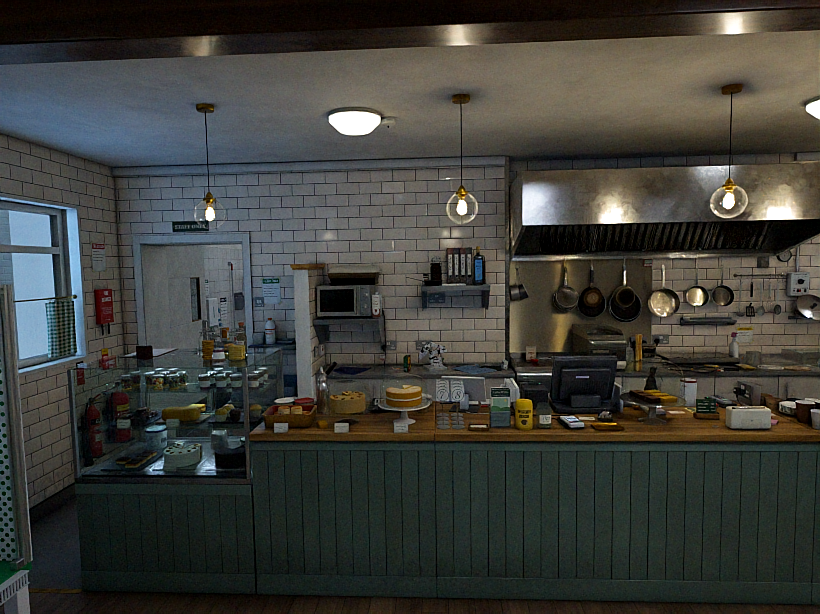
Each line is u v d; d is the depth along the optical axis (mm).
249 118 3404
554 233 4821
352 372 4626
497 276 4814
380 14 1756
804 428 2811
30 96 2905
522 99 3113
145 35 1806
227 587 2994
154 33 1804
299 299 4365
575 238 4841
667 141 4266
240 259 8059
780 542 2799
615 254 4977
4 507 1835
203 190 4908
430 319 4880
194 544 2990
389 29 1777
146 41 1836
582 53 2447
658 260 4963
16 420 1796
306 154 4510
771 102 3261
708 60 2560
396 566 2931
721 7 1694
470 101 3133
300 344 4394
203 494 2959
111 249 4890
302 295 4361
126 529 3006
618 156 4833
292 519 2945
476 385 3226
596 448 2812
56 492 4149
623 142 4274
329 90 2894
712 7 1696
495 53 2429
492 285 4822
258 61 2473
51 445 4106
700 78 2810
